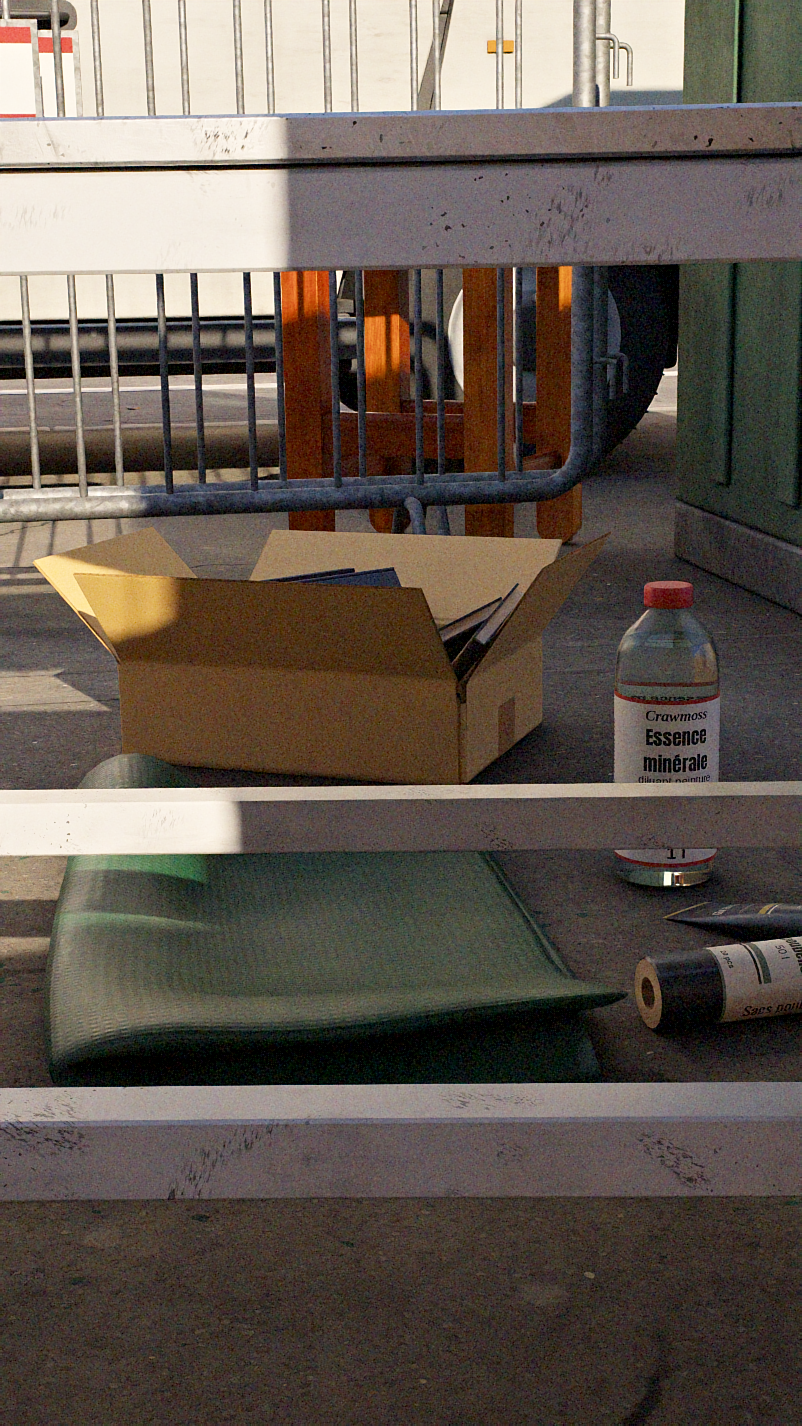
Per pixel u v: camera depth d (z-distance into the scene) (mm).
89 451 5493
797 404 2759
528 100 4328
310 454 3441
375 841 1161
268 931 1483
